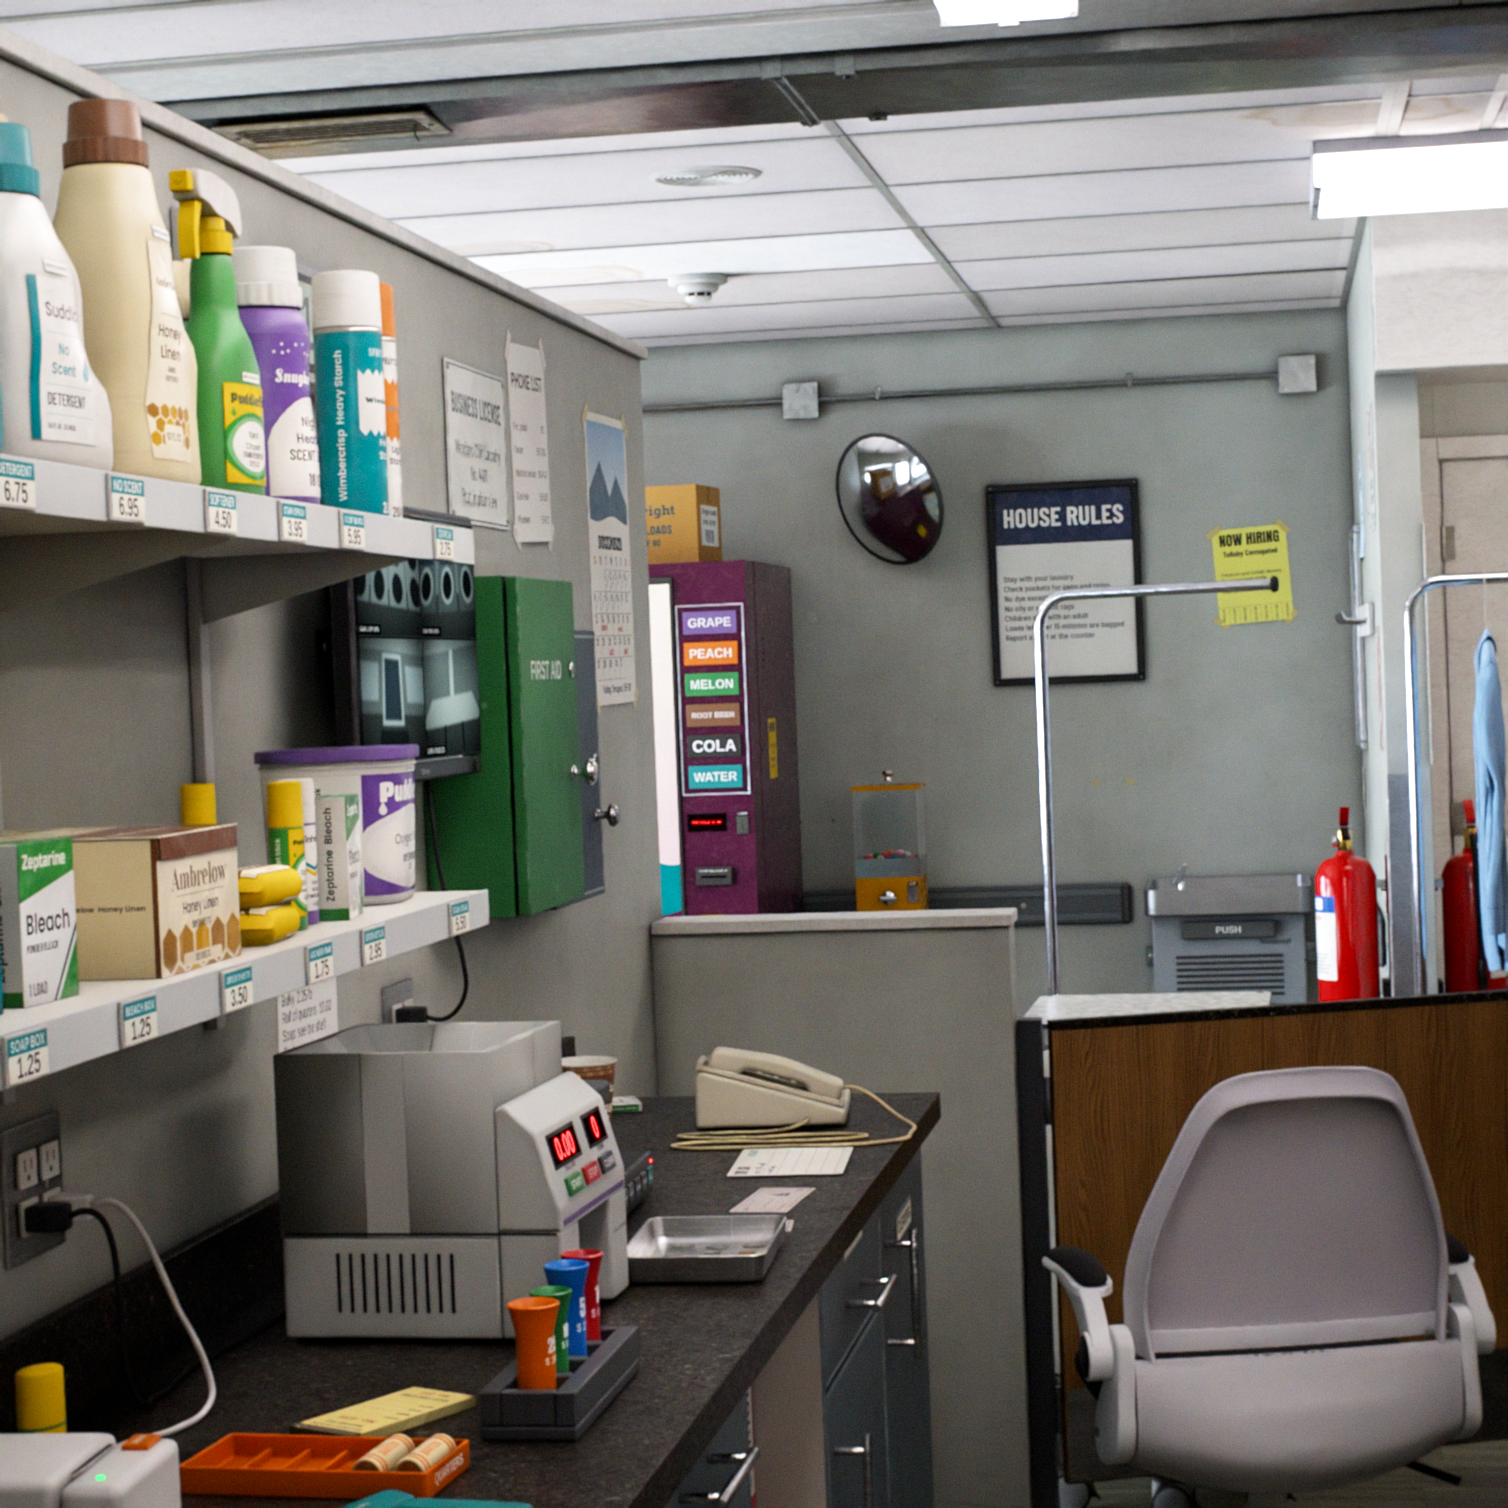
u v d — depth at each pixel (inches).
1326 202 238.28
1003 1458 194.02
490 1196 107.43
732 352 356.12
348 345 110.24
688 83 159.87
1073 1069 194.83
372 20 147.76
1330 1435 157.32
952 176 242.39
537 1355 94.32
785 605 348.99
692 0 146.34
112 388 86.47
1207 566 347.53
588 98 162.32
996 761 352.36
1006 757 352.15
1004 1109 193.30
